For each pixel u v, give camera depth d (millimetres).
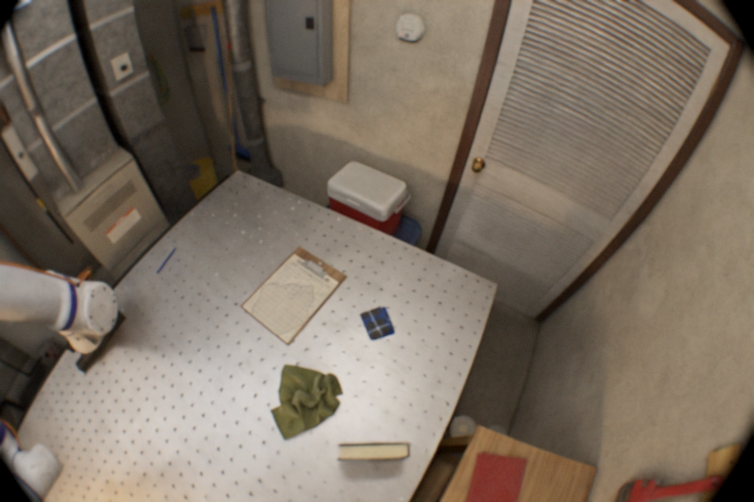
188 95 2077
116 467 510
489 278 1892
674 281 666
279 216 1192
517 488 582
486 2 827
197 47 1632
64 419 539
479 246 1753
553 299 1681
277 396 761
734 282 371
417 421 742
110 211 1240
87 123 1027
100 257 1260
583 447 733
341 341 886
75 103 903
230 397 740
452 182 1518
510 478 602
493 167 1338
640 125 794
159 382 726
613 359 862
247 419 706
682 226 695
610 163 983
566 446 834
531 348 1756
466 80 1111
